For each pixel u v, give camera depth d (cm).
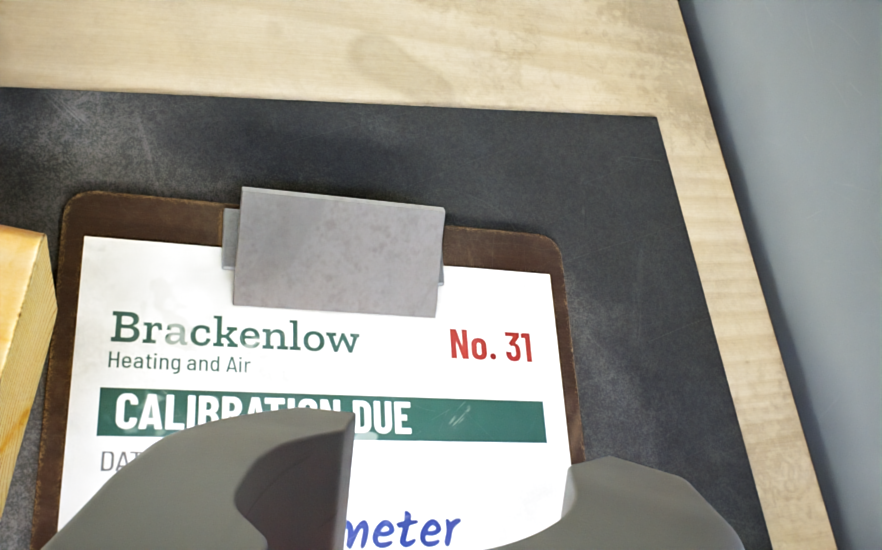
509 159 46.1
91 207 37.6
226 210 39.2
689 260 47.6
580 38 51.1
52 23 40.7
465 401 39.9
